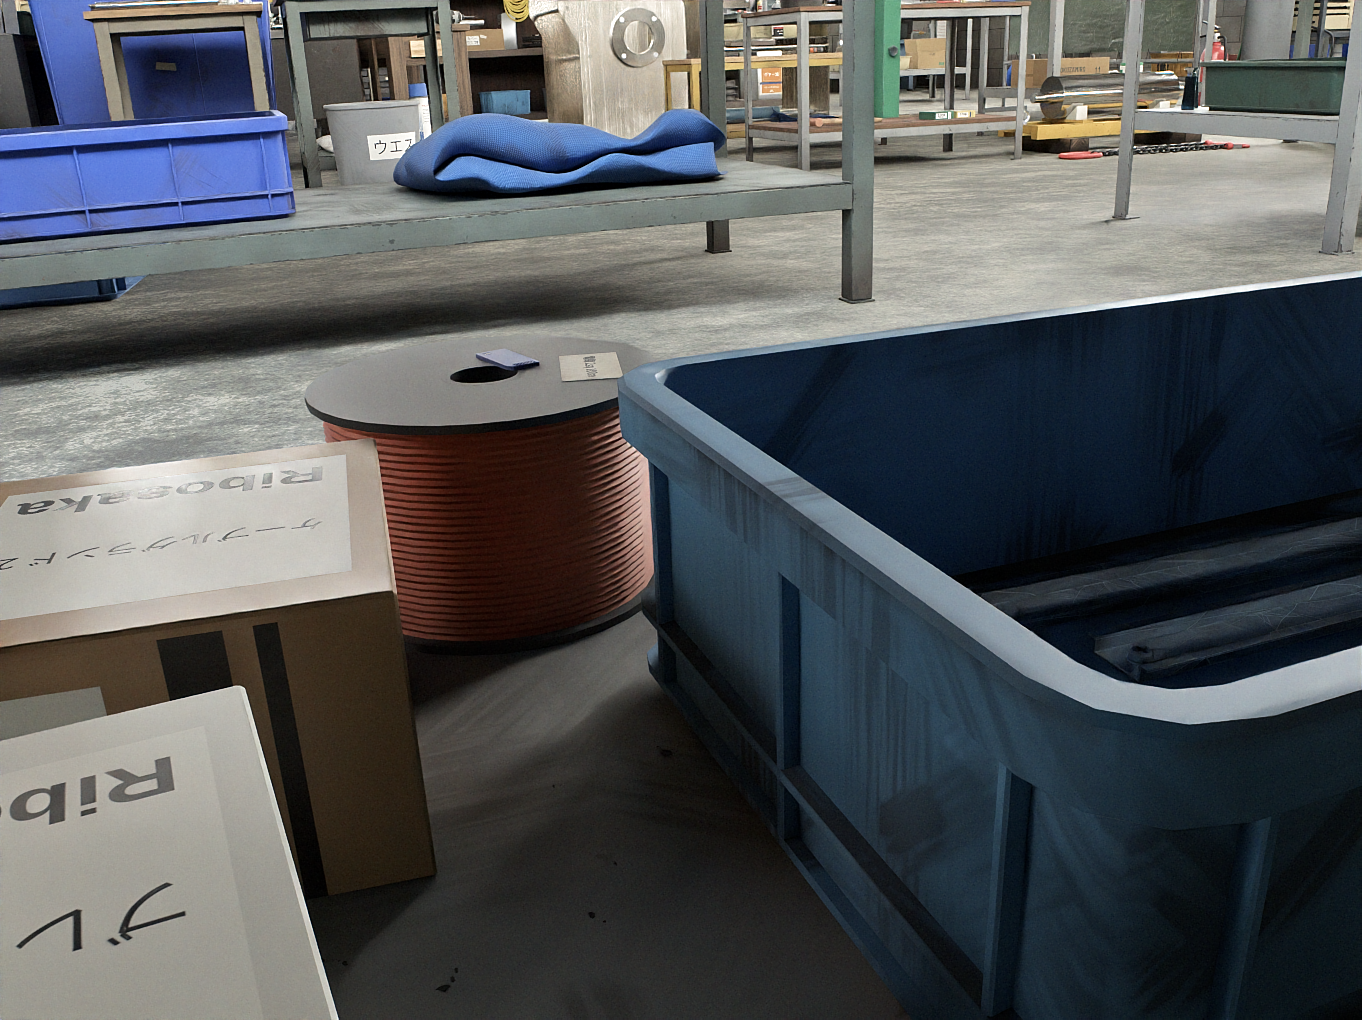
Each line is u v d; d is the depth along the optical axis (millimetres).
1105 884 236
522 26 8939
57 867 216
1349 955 263
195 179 1785
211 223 1819
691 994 334
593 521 540
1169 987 242
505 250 2825
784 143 5796
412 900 377
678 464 393
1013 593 530
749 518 342
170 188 1777
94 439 1475
